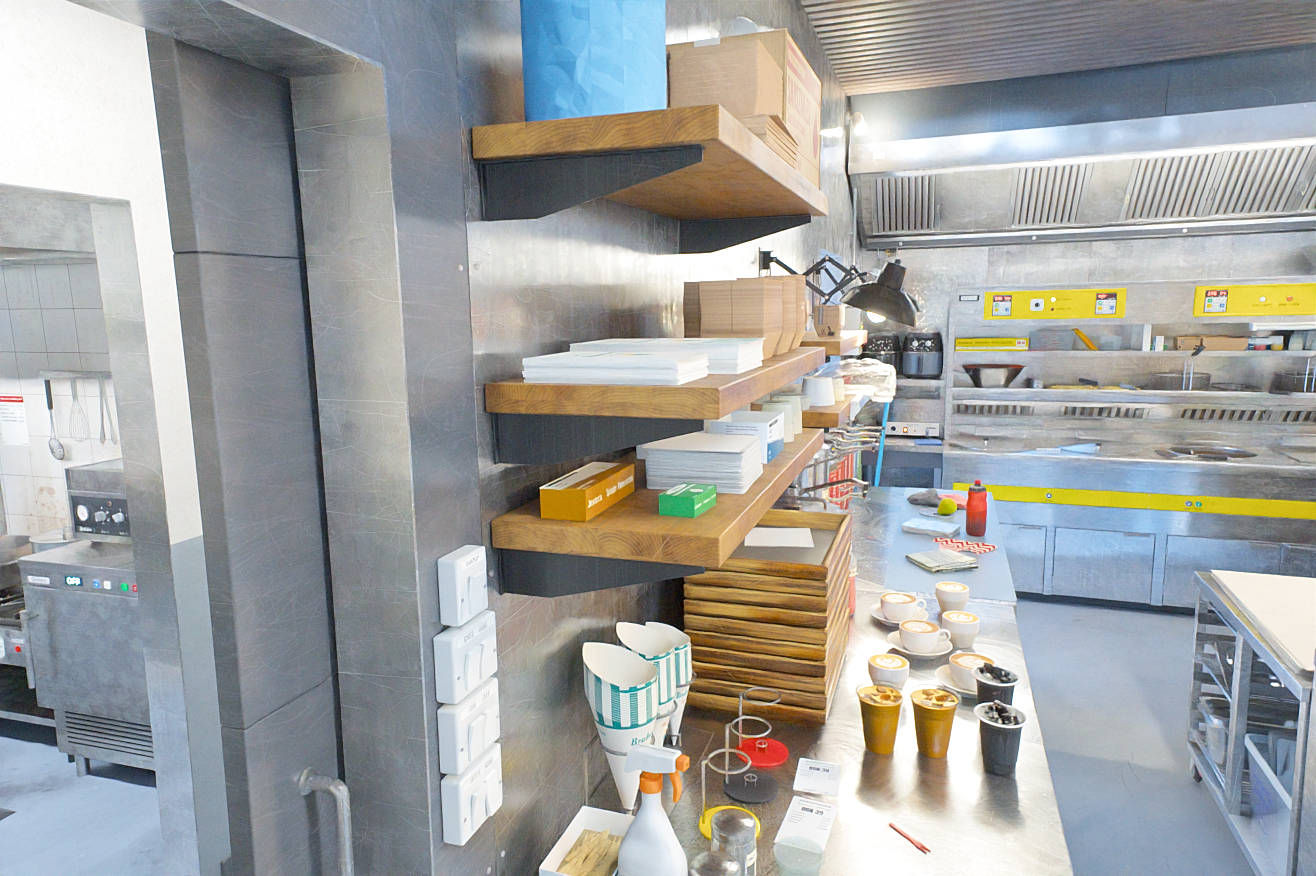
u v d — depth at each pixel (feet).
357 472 3.301
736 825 4.269
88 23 6.336
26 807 10.329
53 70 6.107
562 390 3.585
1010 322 17.094
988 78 14.699
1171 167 16.294
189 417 7.226
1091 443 16.965
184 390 7.170
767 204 5.347
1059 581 16.178
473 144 3.545
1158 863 8.958
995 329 18.609
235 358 2.978
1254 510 14.964
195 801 7.471
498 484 3.876
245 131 2.992
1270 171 15.913
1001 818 4.824
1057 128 14.612
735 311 4.709
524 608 4.170
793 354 5.422
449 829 3.533
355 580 3.386
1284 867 7.914
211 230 2.868
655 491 4.331
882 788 5.115
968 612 7.300
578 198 3.524
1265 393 15.851
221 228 2.906
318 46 2.742
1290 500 14.808
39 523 13.727
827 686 5.874
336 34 2.777
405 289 3.161
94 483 10.534
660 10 3.548
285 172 3.171
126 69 6.616
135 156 6.697
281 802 3.281
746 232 6.150
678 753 3.863
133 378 6.923
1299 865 7.375
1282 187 16.126
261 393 3.094
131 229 6.683
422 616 3.346
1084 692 12.722
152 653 7.337
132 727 10.346
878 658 6.392
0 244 10.083
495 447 3.805
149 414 6.928
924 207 18.131
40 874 9.117
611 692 4.507
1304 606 8.890
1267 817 8.264
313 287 3.234
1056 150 14.666
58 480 13.440
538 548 3.743
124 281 6.791
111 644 9.988
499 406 3.698
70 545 10.770
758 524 7.112
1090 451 16.093
